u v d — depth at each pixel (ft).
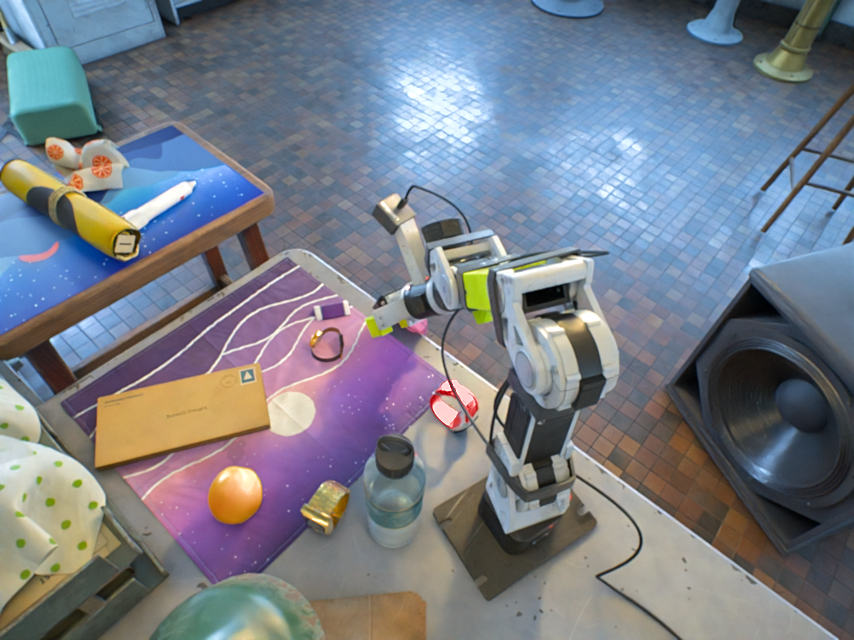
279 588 1.270
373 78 9.395
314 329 2.941
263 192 3.214
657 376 5.864
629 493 2.476
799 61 10.147
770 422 4.872
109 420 2.490
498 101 9.173
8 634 1.607
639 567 2.278
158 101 8.560
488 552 2.249
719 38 11.001
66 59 7.992
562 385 1.461
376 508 1.938
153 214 2.973
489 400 2.735
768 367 4.677
